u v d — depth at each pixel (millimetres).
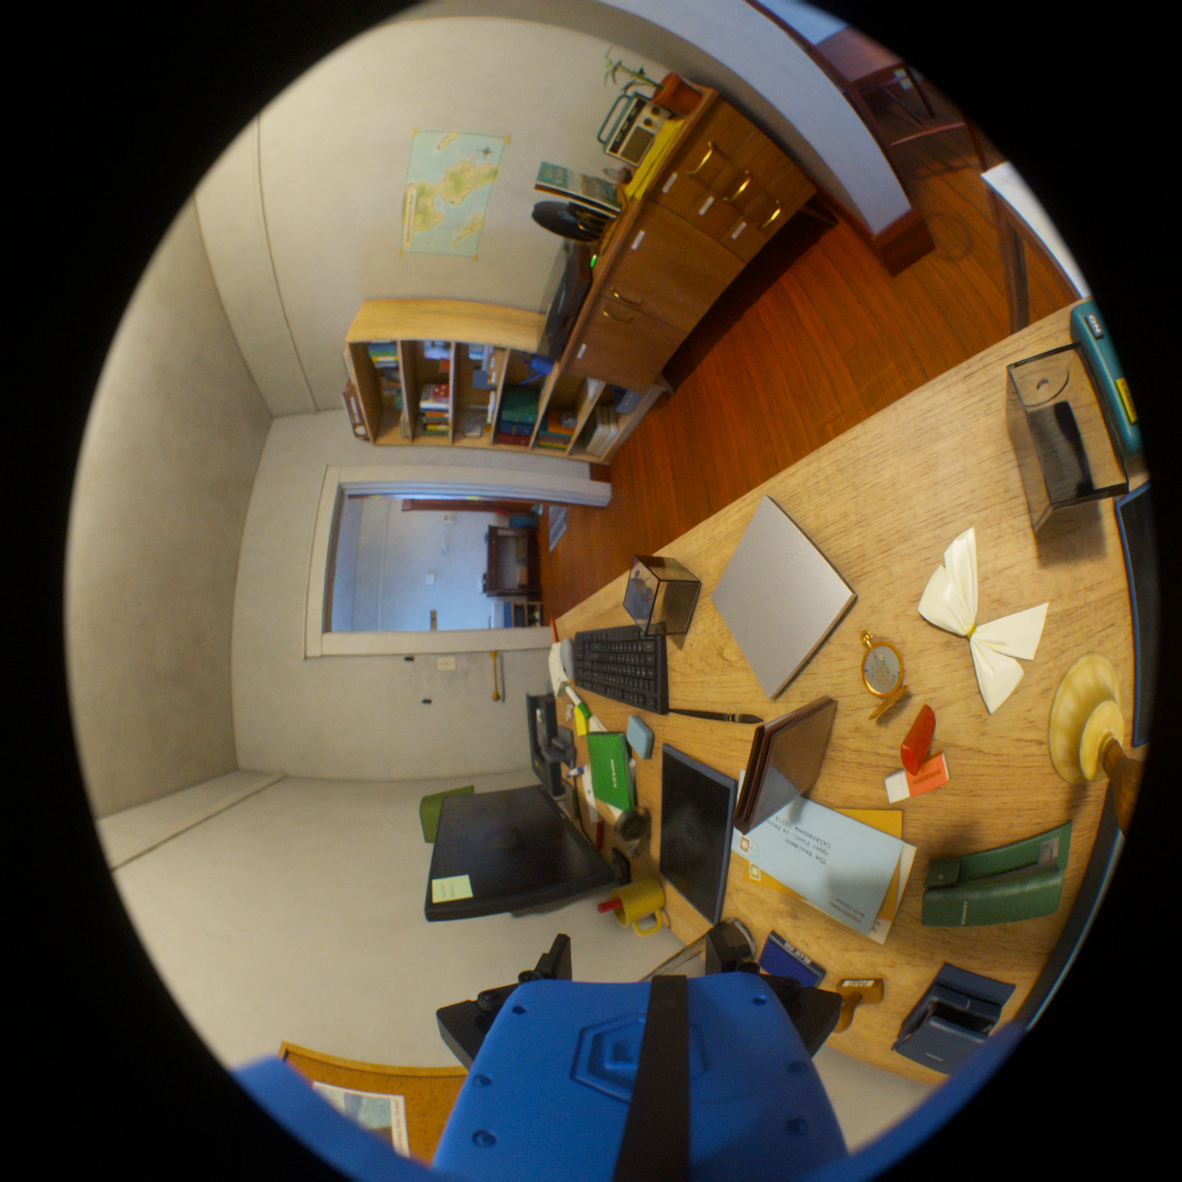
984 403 97
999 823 82
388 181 444
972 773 119
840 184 283
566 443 2172
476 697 1767
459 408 1919
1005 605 105
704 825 413
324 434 1460
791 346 912
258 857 398
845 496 242
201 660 682
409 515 4065
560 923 552
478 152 498
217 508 789
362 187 398
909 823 165
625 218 693
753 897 321
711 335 1304
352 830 810
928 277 338
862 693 230
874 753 212
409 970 330
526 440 2045
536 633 1978
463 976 359
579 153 601
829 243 610
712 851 392
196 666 632
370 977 271
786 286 854
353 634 1458
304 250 472
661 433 1769
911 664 186
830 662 264
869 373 656
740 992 64
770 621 317
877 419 198
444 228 783
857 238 500
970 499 128
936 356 426
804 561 276
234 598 1037
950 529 149
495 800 724
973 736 124
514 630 1919
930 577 170
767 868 301
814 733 237
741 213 615
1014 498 89
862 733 226
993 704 106
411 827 953
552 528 3974
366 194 440
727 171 471
